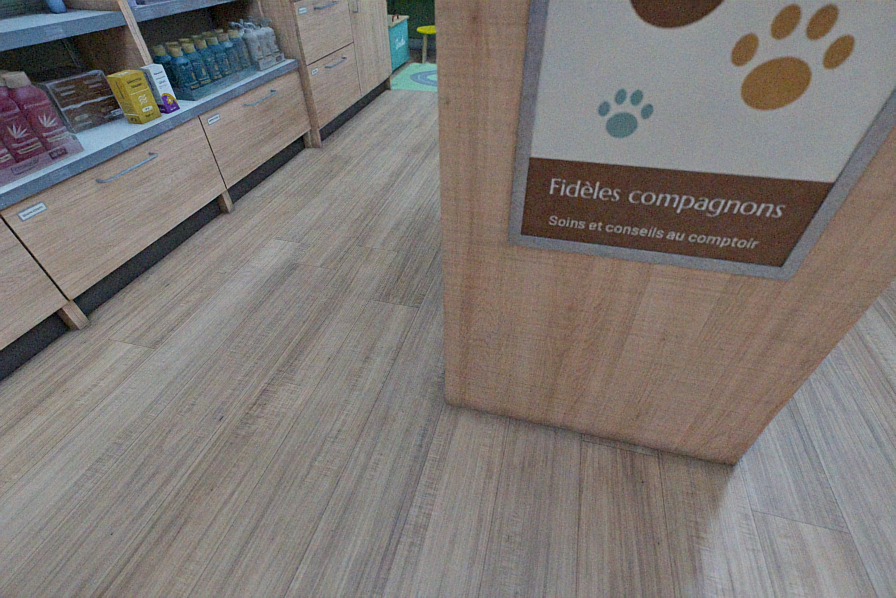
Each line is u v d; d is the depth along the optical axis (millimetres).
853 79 532
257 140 2070
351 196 2108
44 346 1373
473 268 865
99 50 1629
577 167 682
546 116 645
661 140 627
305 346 1365
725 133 601
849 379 1247
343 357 1328
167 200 1645
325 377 1271
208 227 1905
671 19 537
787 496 1000
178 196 1690
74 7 1547
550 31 576
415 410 1181
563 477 1036
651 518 965
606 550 917
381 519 968
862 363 1290
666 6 531
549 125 652
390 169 2333
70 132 1488
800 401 1192
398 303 1514
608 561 901
